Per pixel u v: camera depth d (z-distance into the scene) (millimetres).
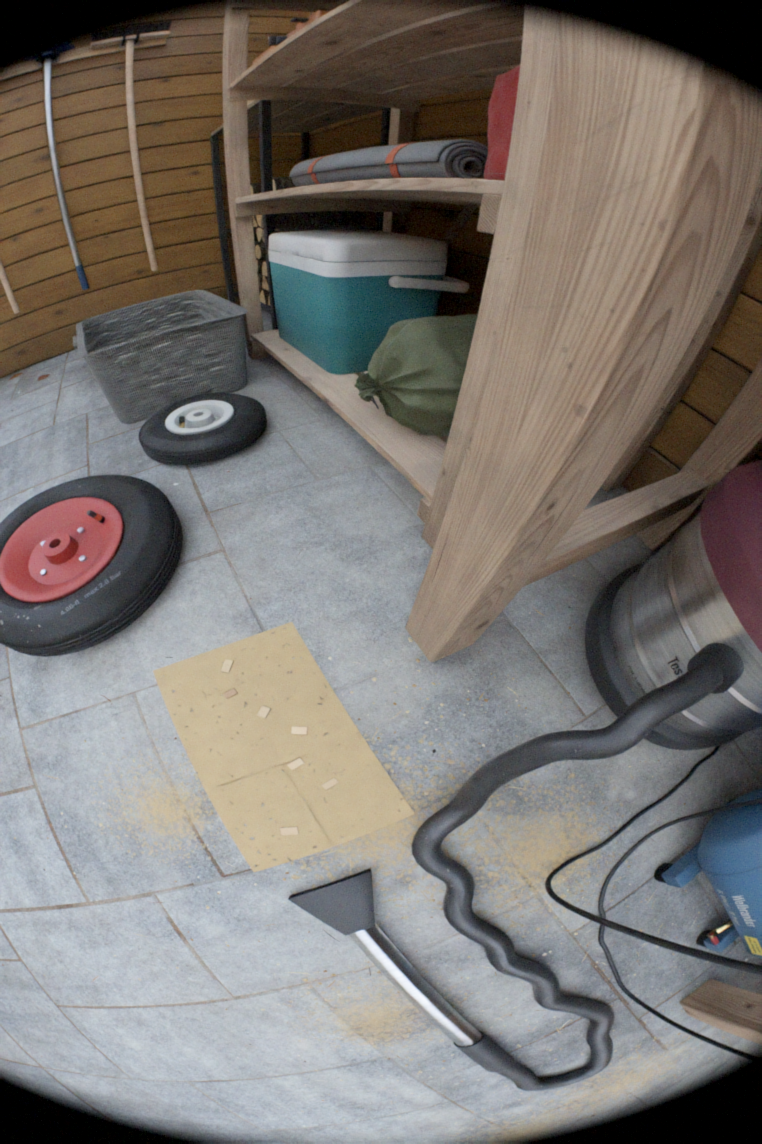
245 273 774
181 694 484
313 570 606
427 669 519
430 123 416
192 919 305
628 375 144
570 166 74
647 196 64
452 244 710
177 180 743
